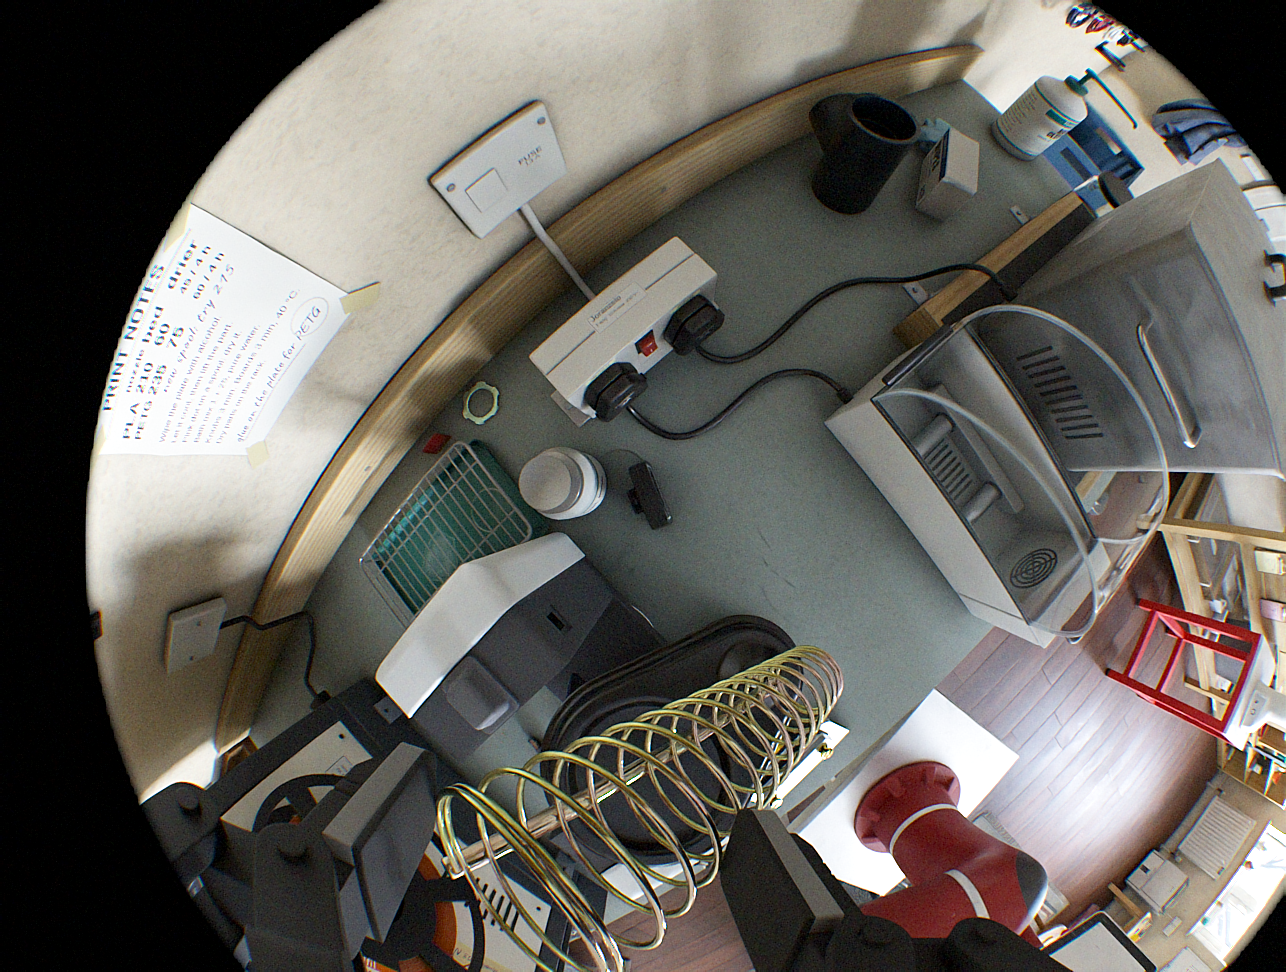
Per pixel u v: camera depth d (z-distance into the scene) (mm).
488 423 423
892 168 339
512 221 284
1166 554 1588
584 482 368
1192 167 534
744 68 260
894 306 449
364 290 215
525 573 275
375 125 111
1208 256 119
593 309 319
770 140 384
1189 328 168
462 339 344
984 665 1517
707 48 213
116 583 82
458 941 262
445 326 324
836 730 482
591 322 320
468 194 210
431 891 237
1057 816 1699
